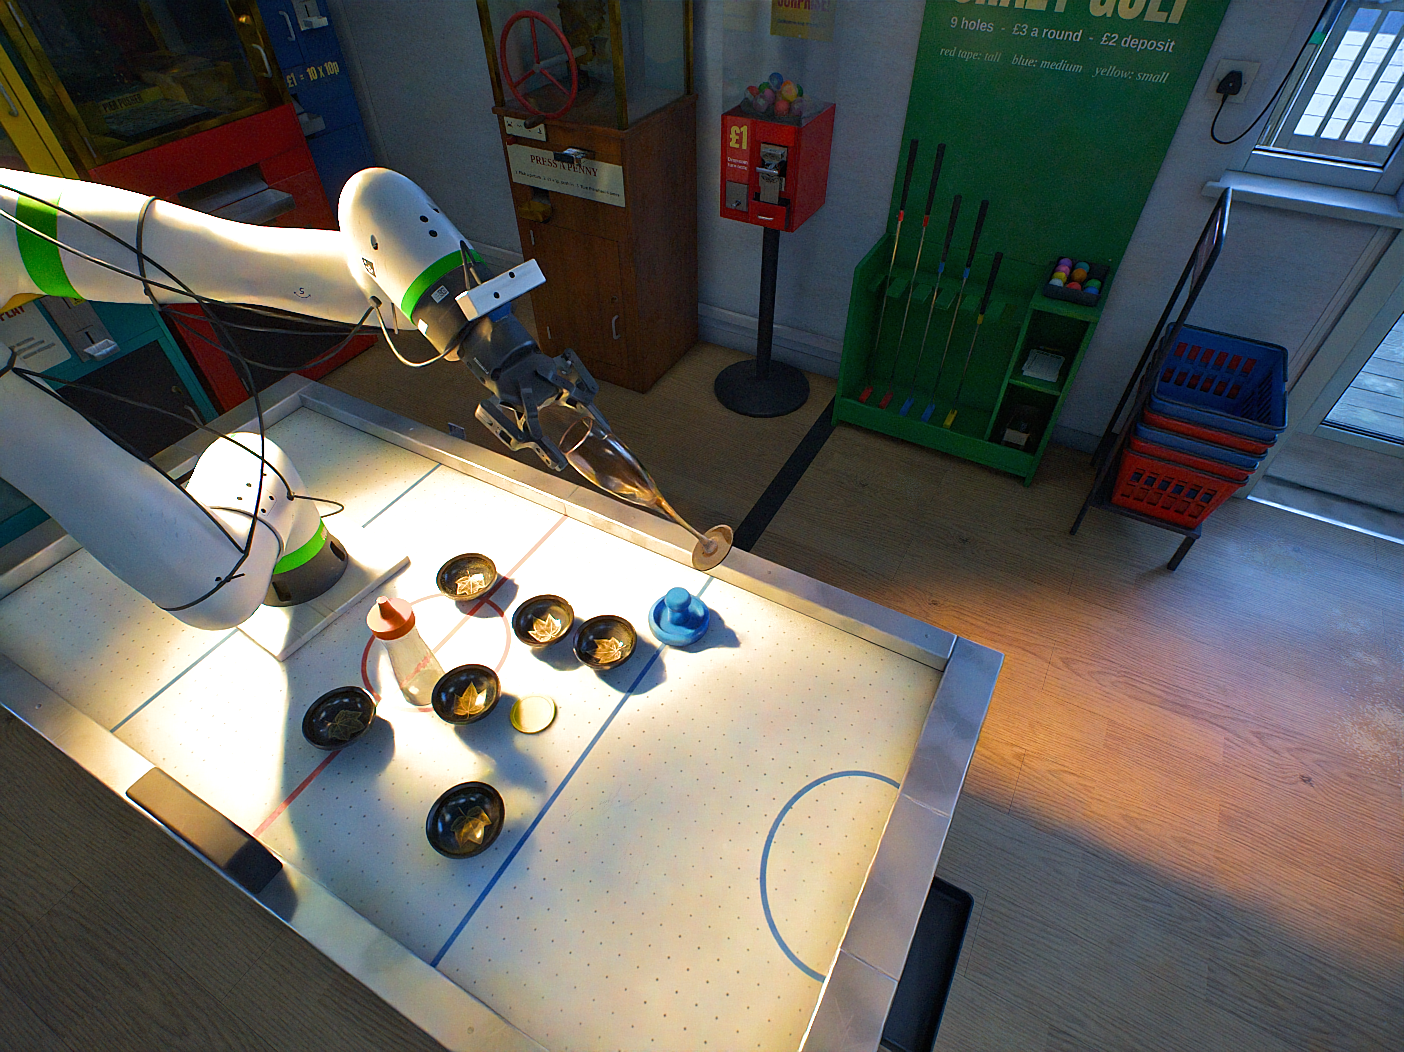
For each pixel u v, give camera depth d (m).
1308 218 1.923
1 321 1.910
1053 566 2.257
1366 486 2.394
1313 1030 1.422
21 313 1.941
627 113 2.196
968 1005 1.453
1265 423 1.972
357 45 3.079
